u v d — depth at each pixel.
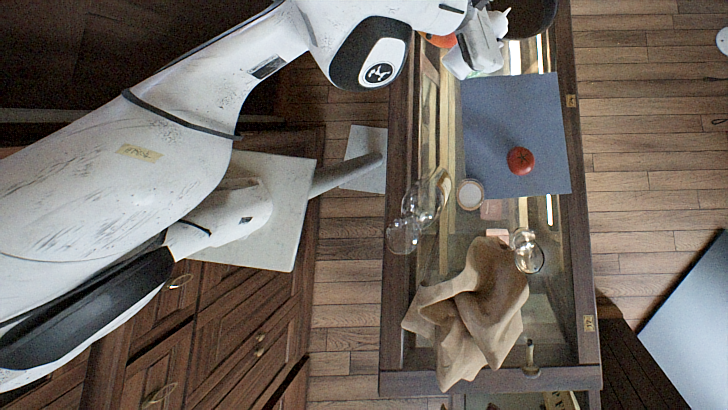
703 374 1.363
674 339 1.389
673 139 1.590
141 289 0.238
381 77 0.253
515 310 0.433
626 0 1.743
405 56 0.252
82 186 0.155
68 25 0.793
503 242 0.487
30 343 0.189
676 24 1.717
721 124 1.608
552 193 0.513
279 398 1.184
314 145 1.474
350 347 1.390
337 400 1.349
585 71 1.658
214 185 0.225
